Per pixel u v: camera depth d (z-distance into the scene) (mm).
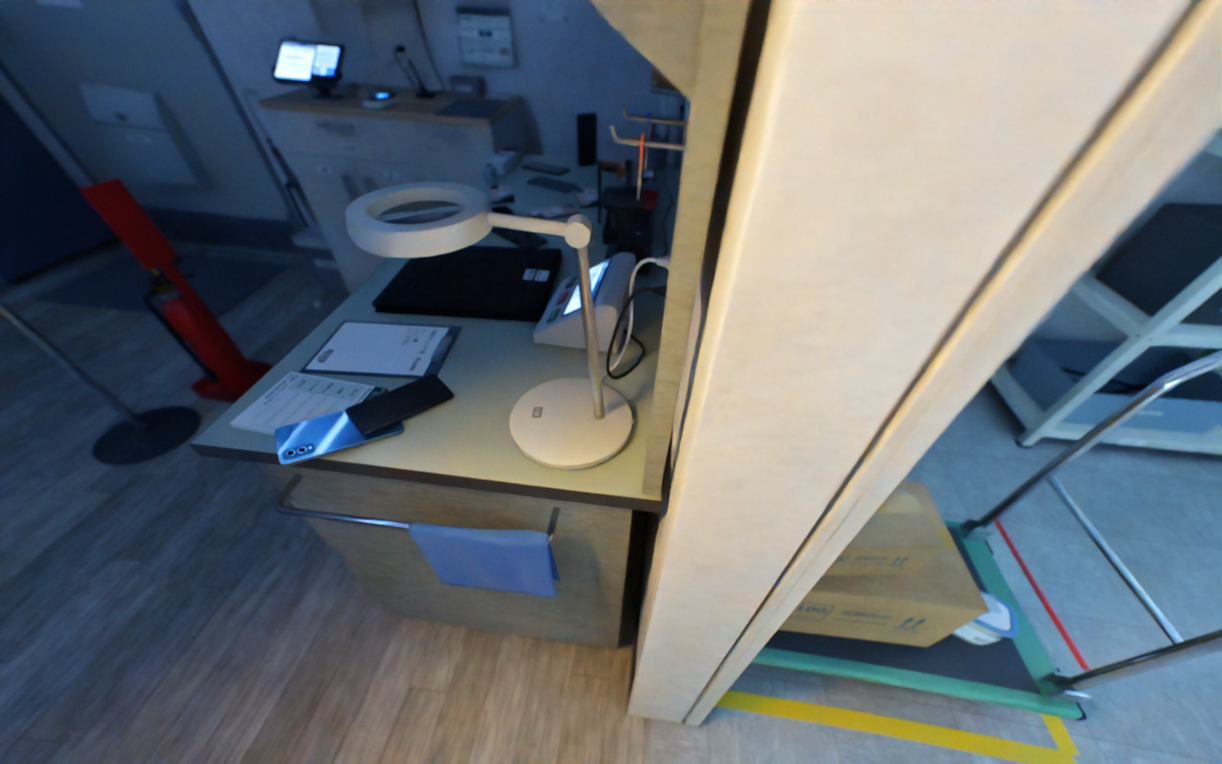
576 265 523
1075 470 1752
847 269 257
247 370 1893
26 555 1425
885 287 262
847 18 185
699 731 1123
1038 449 1824
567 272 1087
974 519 1323
